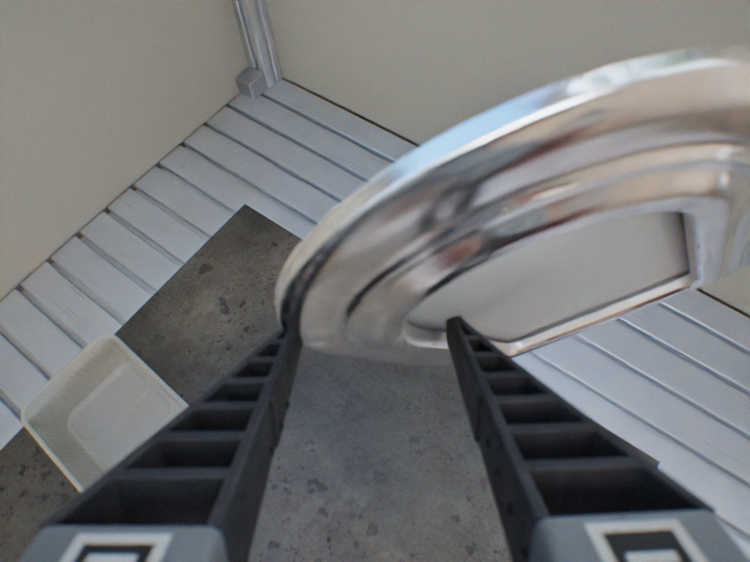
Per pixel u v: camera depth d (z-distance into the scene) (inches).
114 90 26.32
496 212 3.92
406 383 24.32
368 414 23.62
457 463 22.46
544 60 21.90
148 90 28.17
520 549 3.88
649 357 24.76
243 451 4.32
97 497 3.87
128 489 4.05
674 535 3.29
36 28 21.37
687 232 5.99
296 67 33.52
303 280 4.55
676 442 23.07
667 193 4.10
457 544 20.86
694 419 23.21
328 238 4.04
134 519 4.17
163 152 31.61
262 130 32.85
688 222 5.48
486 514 21.40
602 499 4.16
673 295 8.83
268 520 21.44
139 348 25.44
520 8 20.69
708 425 23.05
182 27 27.84
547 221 4.03
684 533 3.31
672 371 24.38
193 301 26.71
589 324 9.52
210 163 31.58
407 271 4.51
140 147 29.83
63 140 25.32
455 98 26.95
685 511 3.50
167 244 28.58
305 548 20.88
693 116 3.47
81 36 23.27
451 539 20.96
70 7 22.12
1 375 24.86
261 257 27.99
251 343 25.48
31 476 22.41
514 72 23.35
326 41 29.68
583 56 20.63
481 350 6.54
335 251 4.13
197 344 25.50
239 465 4.14
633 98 3.21
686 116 3.45
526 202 3.85
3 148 22.90
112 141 27.91
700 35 17.27
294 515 21.52
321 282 4.53
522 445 4.60
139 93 27.76
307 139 32.37
